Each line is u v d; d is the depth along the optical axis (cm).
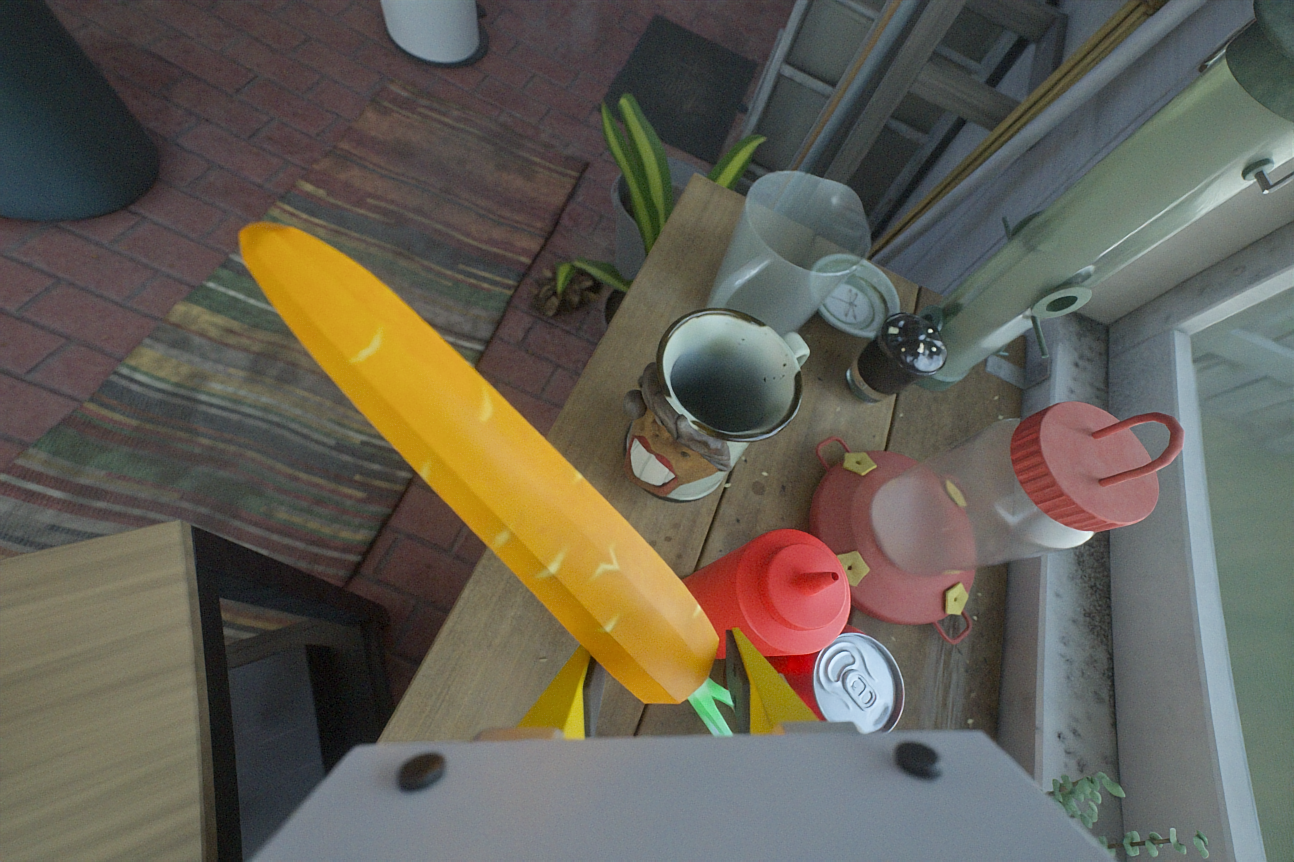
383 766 7.5
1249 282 44.3
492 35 172.9
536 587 11.8
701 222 52.0
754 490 42.2
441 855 6.0
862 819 6.3
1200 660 35.6
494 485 10.4
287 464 109.4
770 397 32.5
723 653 28.0
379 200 138.8
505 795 6.8
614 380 43.1
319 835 6.3
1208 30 59.4
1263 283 43.5
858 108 113.4
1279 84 26.7
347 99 149.4
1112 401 50.6
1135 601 40.6
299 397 115.1
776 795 6.7
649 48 188.5
